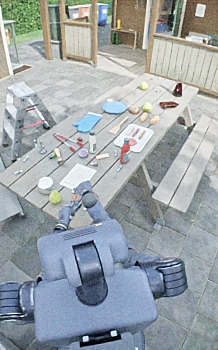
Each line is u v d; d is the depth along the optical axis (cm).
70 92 394.7
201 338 138.1
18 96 220.0
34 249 183.2
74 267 35.0
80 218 121.3
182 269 59.4
